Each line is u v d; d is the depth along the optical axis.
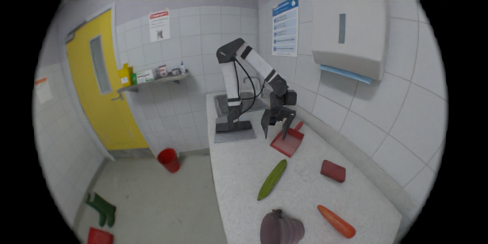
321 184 0.275
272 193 0.283
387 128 0.174
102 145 0.864
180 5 0.661
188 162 1.324
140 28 0.616
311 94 0.551
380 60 0.132
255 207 0.246
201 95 1.121
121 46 0.604
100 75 1.434
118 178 0.816
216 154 0.439
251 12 0.869
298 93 0.654
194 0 0.677
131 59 0.707
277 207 0.239
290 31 0.580
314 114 0.547
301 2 0.411
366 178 0.221
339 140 0.386
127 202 0.605
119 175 0.861
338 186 0.246
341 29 0.214
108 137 0.887
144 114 0.985
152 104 0.978
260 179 0.333
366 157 0.244
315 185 0.278
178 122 1.168
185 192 0.937
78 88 0.464
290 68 0.681
